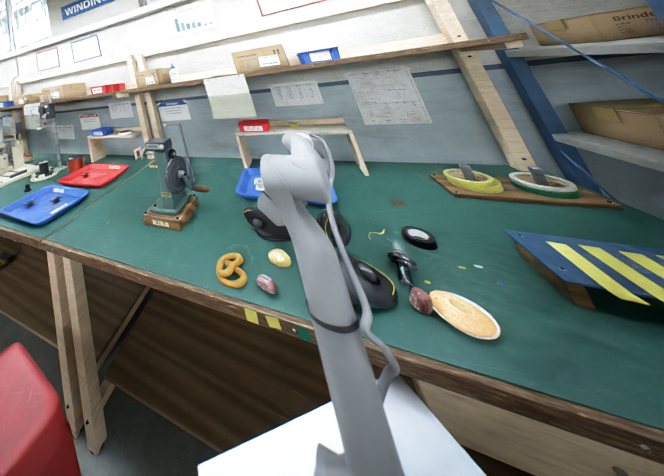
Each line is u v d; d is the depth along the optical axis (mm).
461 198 624
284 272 481
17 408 490
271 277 474
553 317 341
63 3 1911
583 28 594
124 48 1567
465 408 306
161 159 752
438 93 842
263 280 450
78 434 665
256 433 563
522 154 707
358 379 205
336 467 206
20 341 952
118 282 1062
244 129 1031
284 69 845
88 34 1745
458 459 257
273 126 1057
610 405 257
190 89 1315
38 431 452
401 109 886
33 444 439
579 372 284
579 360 294
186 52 1342
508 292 383
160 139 794
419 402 303
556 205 551
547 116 692
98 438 635
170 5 1390
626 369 281
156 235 658
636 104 590
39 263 1262
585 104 646
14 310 997
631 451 238
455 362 309
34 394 509
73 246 664
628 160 533
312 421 300
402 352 327
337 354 215
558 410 260
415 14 885
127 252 607
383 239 527
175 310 893
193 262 542
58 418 478
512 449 287
